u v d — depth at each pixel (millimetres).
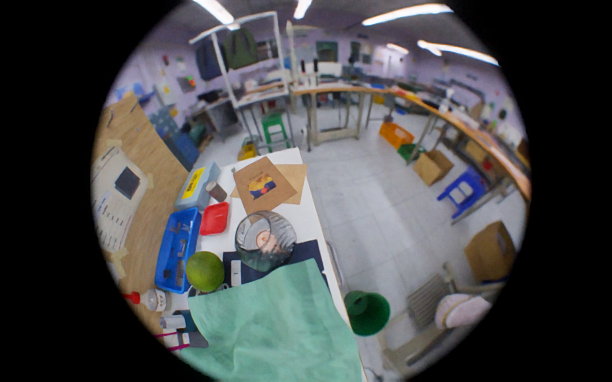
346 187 1149
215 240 204
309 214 238
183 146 1438
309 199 261
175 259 157
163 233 175
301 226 222
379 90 1123
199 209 248
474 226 609
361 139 1697
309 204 253
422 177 1108
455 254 540
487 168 782
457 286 347
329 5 1516
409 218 862
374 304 450
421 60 3009
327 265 173
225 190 296
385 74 3813
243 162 370
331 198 1083
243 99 1173
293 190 276
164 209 198
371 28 2263
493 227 327
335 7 1606
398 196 1021
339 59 3277
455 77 1980
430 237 711
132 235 85
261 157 377
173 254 162
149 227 137
